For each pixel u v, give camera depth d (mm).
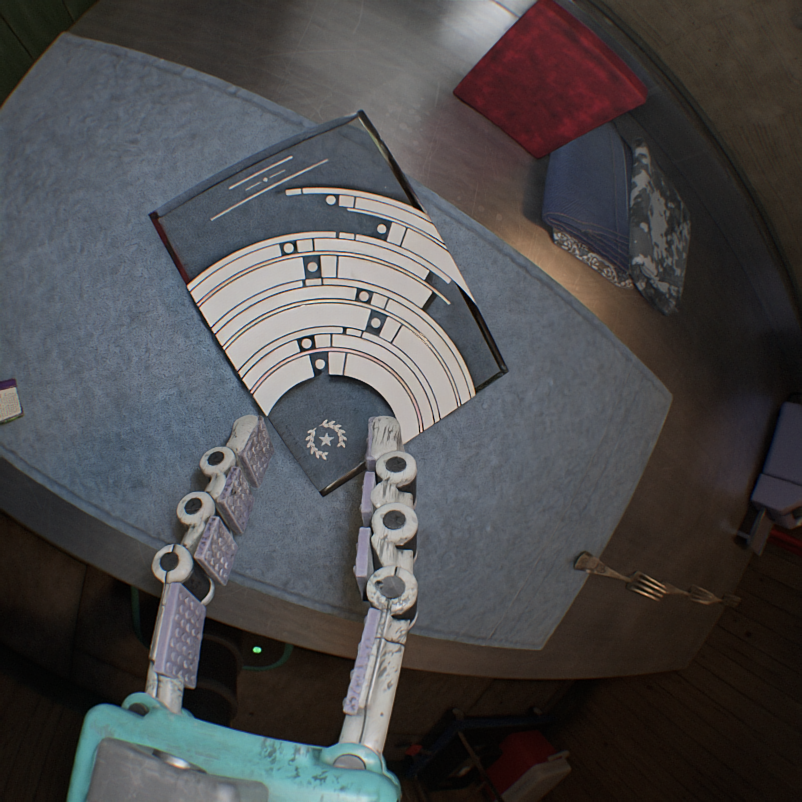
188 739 62
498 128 261
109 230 197
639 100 160
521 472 304
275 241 200
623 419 332
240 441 158
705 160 283
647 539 378
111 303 205
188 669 98
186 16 178
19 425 193
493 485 298
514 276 278
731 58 162
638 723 1281
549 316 292
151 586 236
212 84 197
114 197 194
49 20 284
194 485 236
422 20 229
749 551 518
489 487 297
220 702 528
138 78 179
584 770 1320
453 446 283
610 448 331
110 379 212
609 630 390
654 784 951
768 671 867
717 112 231
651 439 349
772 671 849
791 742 521
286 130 218
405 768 1456
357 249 213
